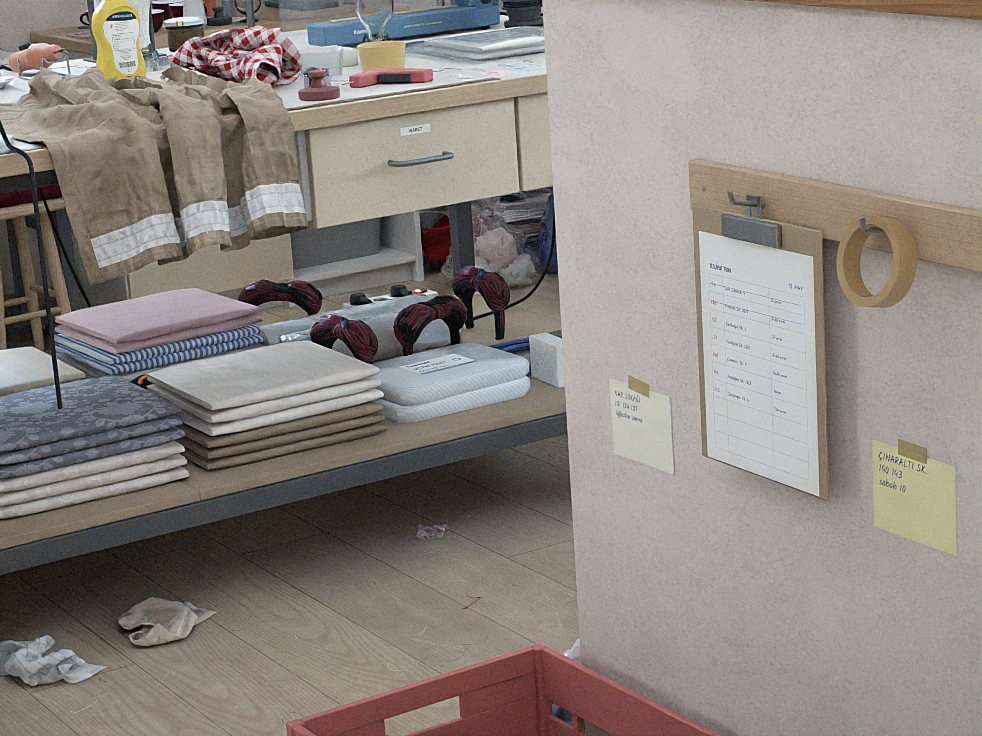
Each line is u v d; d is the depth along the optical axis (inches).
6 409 155.63
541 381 174.15
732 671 109.40
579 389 116.34
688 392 108.01
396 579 162.99
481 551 167.60
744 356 101.28
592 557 118.46
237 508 154.35
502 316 186.80
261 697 143.70
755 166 100.17
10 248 246.29
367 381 162.16
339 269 251.34
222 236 141.43
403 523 174.96
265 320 243.21
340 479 158.32
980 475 91.48
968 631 93.97
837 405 98.49
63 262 233.63
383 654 149.35
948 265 89.64
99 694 145.90
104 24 165.30
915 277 92.52
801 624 103.86
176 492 152.92
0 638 156.72
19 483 149.06
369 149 152.20
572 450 118.10
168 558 170.61
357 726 115.56
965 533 92.94
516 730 121.42
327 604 159.00
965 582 93.54
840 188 94.43
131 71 167.04
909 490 95.33
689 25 102.30
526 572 162.65
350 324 173.06
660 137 105.91
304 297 187.52
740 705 109.38
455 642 150.57
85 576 167.92
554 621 153.08
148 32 180.81
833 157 95.48
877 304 90.83
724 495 107.11
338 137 150.76
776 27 97.04
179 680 147.30
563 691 119.78
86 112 143.45
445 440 162.71
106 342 173.09
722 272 101.48
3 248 250.52
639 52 106.03
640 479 113.07
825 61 94.72
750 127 99.93
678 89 103.97
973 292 89.74
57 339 179.35
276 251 245.41
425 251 261.53
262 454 158.37
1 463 148.07
